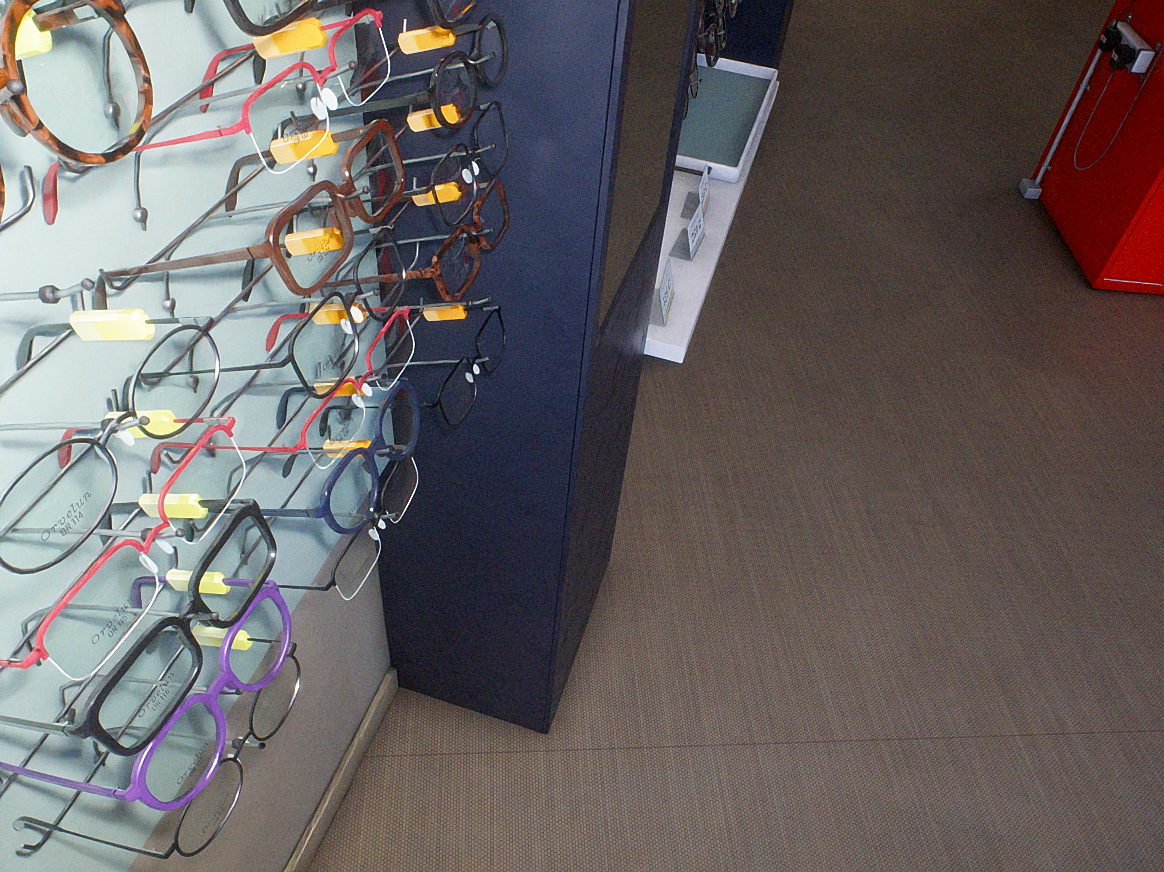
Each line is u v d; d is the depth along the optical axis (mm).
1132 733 1475
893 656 1542
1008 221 2600
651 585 1606
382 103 558
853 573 1661
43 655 343
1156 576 1713
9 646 512
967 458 1898
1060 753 1440
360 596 1182
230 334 646
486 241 702
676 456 1835
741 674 1495
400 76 616
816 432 1917
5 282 443
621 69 664
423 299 870
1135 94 2267
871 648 1550
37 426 361
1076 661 1564
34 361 411
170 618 419
